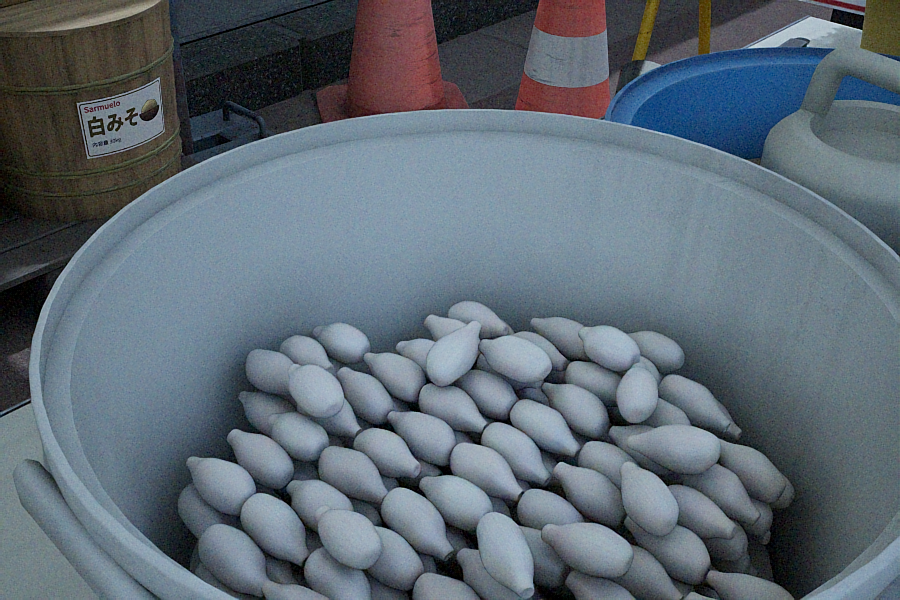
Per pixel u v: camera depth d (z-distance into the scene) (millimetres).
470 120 475
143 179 1939
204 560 360
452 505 378
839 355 396
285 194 452
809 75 698
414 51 2449
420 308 511
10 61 1731
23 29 1701
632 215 471
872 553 271
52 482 290
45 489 286
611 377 436
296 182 454
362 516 350
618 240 480
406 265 498
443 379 423
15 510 493
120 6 1803
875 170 539
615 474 394
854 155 578
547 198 483
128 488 377
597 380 436
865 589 252
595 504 380
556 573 356
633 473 370
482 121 476
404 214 485
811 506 411
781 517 436
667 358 453
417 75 2476
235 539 360
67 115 1795
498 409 429
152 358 406
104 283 370
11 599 449
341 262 483
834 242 402
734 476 389
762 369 443
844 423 390
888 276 378
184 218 414
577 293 500
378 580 359
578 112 2091
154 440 409
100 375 362
